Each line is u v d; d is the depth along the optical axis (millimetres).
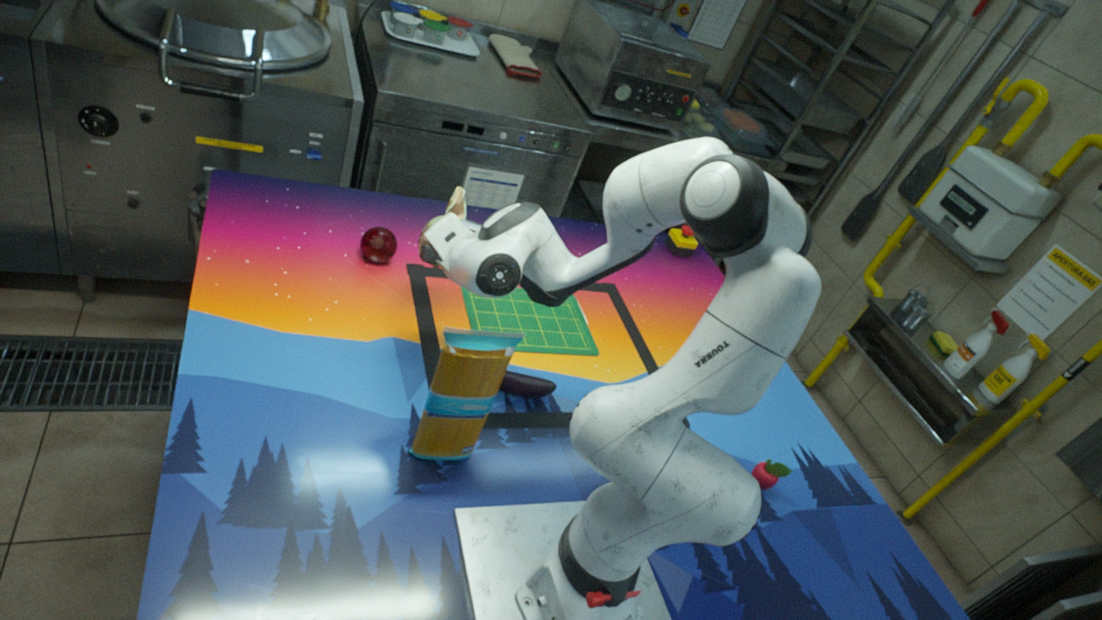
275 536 948
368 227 1590
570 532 930
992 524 2487
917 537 2672
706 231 757
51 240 1960
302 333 1260
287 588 900
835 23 3193
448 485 1111
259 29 1860
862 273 3071
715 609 1102
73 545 1618
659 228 925
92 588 1562
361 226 1583
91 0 1857
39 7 1731
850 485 1462
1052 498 2312
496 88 2382
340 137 2004
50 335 2041
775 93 3066
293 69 1953
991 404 2398
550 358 1448
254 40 1883
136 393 2196
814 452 1508
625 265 1005
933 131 2795
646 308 1729
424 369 1296
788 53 2965
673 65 2439
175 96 1791
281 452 1053
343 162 2062
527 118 2267
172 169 1922
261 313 1264
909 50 2920
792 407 1612
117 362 2049
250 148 1946
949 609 1279
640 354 1568
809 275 742
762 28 3097
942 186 2531
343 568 946
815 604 1180
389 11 2615
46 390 2096
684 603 1091
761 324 739
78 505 1692
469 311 1472
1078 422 2255
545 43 2888
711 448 801
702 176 758
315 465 1056
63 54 1649
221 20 1858
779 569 1213
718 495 764
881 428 2936
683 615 1073
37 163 1804
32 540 1597
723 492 766
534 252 1055
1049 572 2056
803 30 2892
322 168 2055
